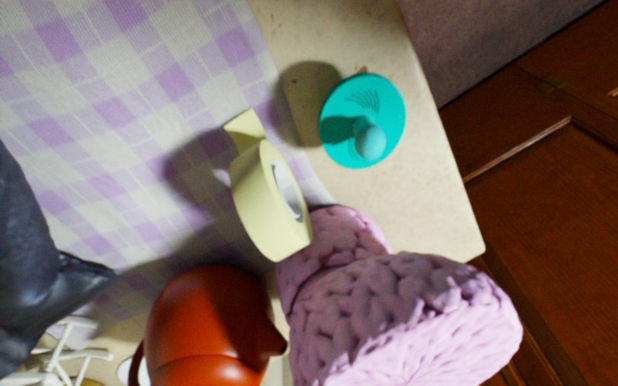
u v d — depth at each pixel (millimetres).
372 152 141
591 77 846
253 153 157
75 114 169
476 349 143
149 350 192
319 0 154
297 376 158
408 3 959
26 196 164
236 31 156
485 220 765
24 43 151
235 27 155
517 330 140
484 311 129
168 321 189
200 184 198
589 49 909
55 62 156
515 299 629
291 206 183
